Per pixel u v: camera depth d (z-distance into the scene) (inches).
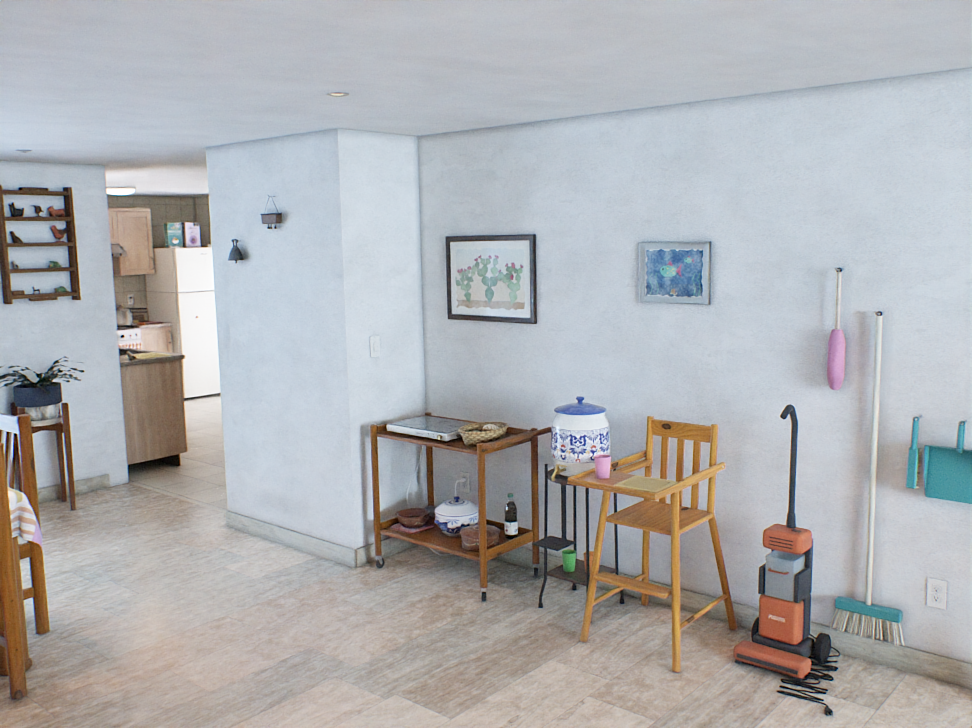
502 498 199.39
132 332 393.41
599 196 174.30
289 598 181.88
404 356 205.30
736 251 157.63
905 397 142.35
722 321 160.85
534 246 185.12
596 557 157.67
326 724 134.10
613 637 161.21
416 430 187.14
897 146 138.85
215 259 219.78
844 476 150.01
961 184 133.78
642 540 177.07
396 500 206.74
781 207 151.60
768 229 153.48
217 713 137.88
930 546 142.52
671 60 120.80
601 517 157.09
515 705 138.44
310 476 205.51
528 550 195.49
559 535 190.27
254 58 113.94
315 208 193.59
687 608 171.61
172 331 412.51
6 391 245.00
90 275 260.00
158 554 209.35
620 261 172.96
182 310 408.00
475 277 196.40
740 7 93.23
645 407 173.13
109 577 195.43
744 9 94.10
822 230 147.66
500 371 195.51
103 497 257.83
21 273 245.68
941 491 138.73
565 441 166.74
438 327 205.91
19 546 163.12
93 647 161.45
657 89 144.60
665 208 165.51
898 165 139.07
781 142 150.33
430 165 201.72
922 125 136.25
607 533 182.27
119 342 389.05
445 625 167.65
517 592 182.57
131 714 138.10
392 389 203.24
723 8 93.50
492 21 97.07
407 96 146.51
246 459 221.13
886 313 142.72
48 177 249.18
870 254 143.25
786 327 153.44
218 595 184.18
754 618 162.88
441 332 205.48
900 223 139.85
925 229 137.65
